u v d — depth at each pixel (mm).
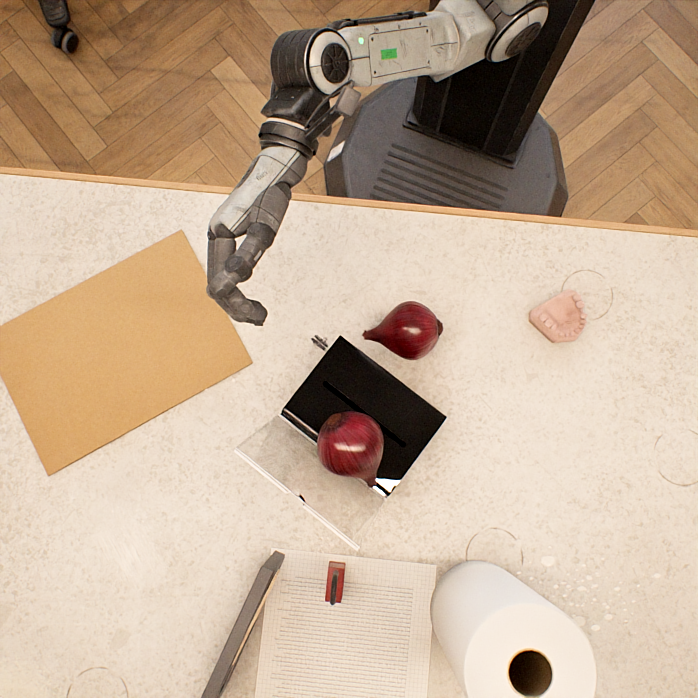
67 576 881
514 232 952
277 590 876
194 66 1935
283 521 890
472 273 943
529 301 935
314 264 947
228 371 920
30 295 943
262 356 926
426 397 915
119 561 884
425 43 850
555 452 902
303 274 945
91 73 1934
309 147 751
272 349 928
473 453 902
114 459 905
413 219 956
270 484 898
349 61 756
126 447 908
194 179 1879
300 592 875
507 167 1601
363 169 1604
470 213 957
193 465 903
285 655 863
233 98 1917
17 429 913
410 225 955
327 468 754
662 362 920
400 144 1613
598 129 1892
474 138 1560
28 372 922
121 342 928
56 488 900
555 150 1633
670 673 856
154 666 863
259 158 734
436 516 889
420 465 900
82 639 869
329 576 833
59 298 939
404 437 807
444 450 903
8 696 858
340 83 752
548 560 879
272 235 707
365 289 940
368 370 821
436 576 877
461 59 903
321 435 755
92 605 875
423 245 950
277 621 869
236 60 1937
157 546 887
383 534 886
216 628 869
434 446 904
